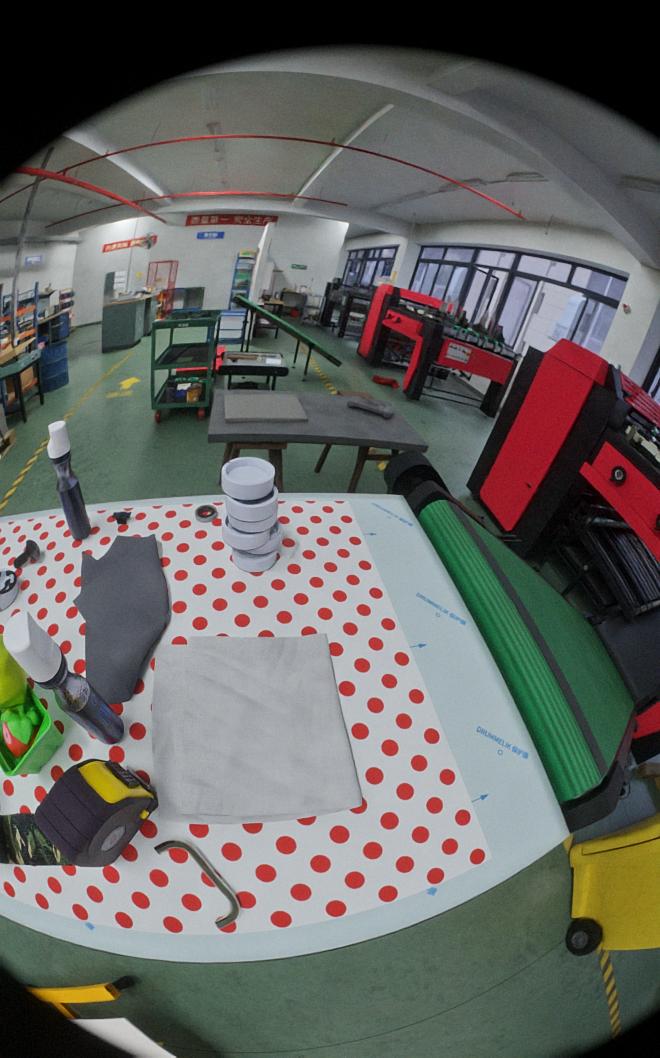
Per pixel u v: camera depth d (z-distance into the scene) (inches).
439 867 8.67
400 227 222.46
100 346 164.17
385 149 71.19
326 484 88.98
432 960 24.32
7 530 12.74
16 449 72.04
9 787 5.81
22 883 3.45
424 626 15.84
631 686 50.71
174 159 62.32
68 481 11.68
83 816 4.89
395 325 154.69
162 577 13.61
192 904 6.11
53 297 161.04
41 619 10.69
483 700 13.79
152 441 87.11
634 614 60.55
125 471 75.48
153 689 10.73
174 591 13.79
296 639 13.70
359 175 114.54
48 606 11.20
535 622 17.56
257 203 172.44
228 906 6.44
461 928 28.47
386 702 12.86
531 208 95.04
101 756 8.44
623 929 17.24
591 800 10.11
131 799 6.34
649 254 54.59
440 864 8.76
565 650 19.68
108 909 4.72
